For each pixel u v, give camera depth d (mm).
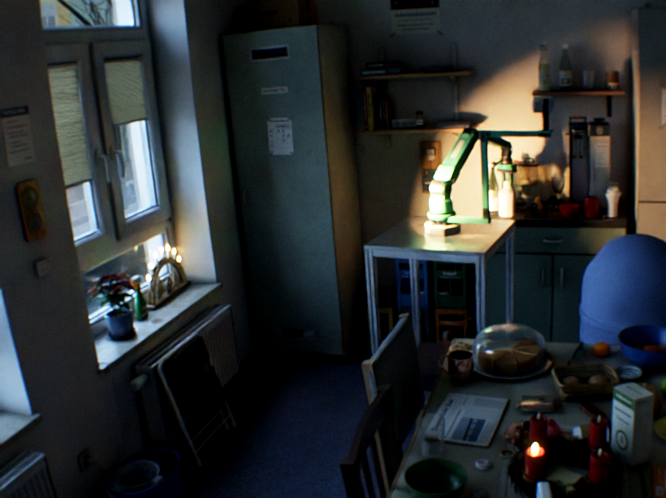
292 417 3624
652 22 3171
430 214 3341
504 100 3956
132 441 3097
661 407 1933
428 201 4286
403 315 2438
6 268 2343
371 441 1808
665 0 3504
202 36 3622
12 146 2347
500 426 2005
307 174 3882
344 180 4115
